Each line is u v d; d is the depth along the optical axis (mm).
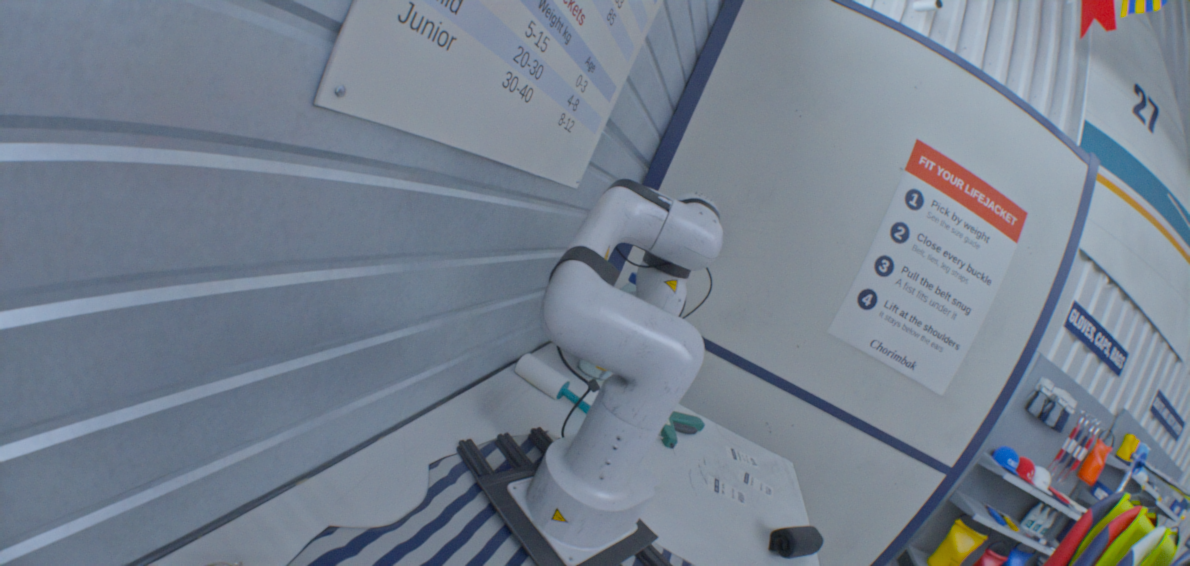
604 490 407
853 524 1000
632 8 517
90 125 94
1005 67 1527
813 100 917
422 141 325
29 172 68
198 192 169
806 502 1043
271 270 246
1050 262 732
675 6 672
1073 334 1545
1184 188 895
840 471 1003
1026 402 1675
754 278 1028
